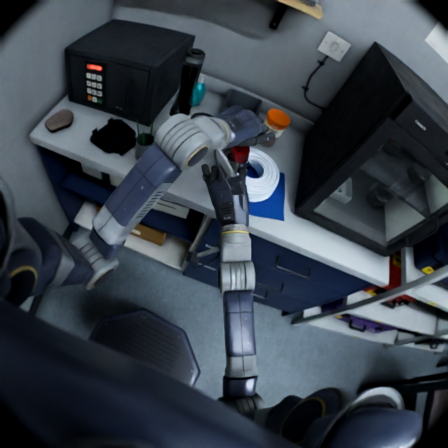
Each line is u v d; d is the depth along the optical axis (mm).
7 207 169
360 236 780
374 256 827
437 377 1170
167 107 845
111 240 417
